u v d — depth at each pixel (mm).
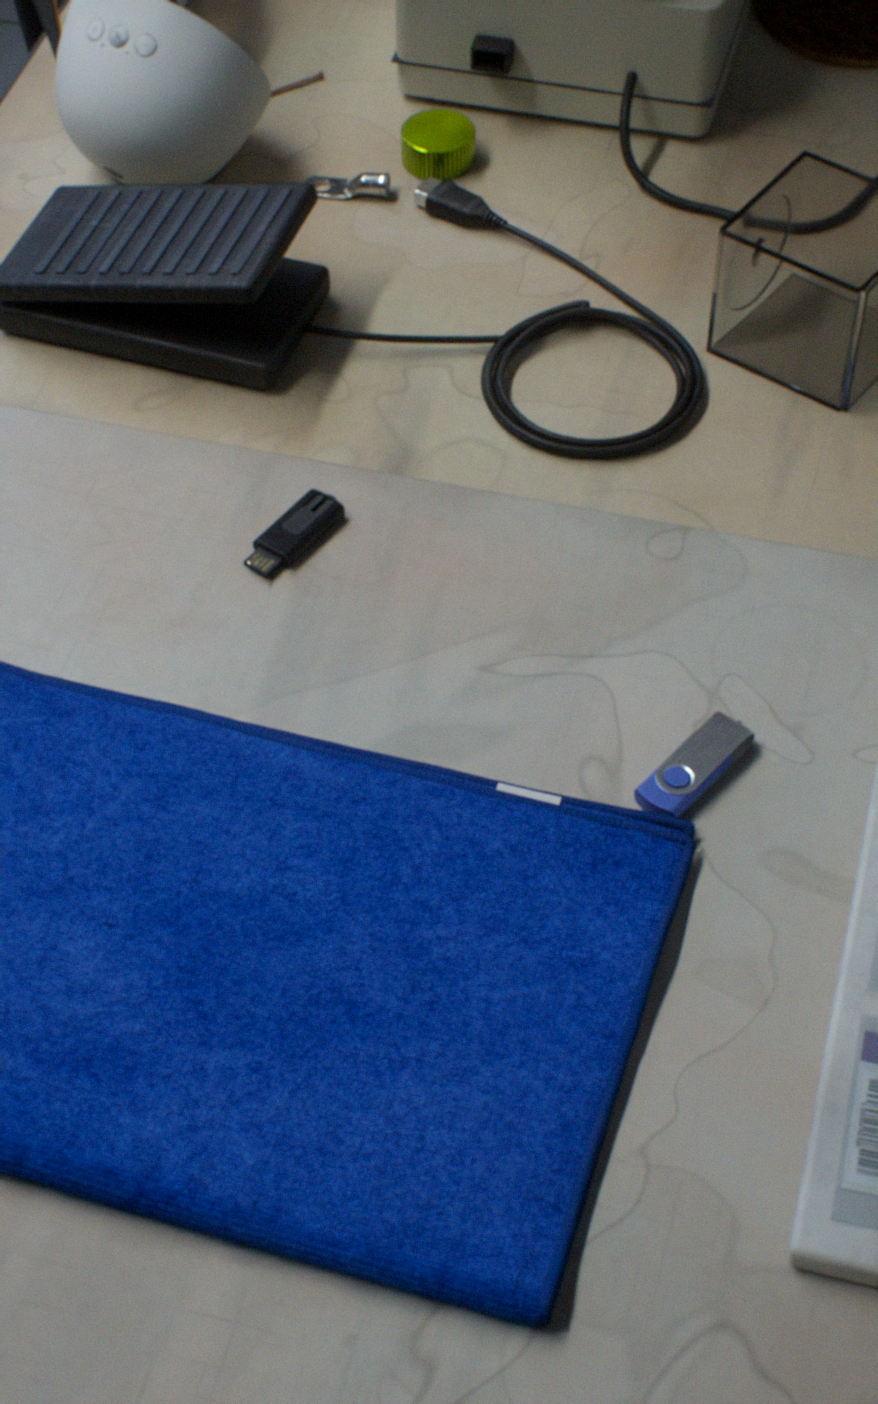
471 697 859
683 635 879
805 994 771
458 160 1191
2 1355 690
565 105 1217
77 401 1088
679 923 790
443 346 1112
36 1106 735
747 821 819
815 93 1246
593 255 1157
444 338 1101
